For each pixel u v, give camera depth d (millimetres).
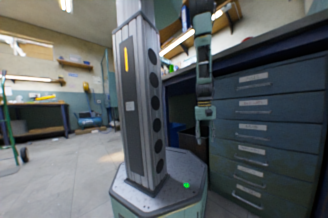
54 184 694
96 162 1026
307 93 289
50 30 2129
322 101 266
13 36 1783
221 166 527
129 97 342
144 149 334
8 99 1739
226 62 435
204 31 325
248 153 429
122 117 386
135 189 365
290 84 316
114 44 360
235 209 476
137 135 341
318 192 401
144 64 303
